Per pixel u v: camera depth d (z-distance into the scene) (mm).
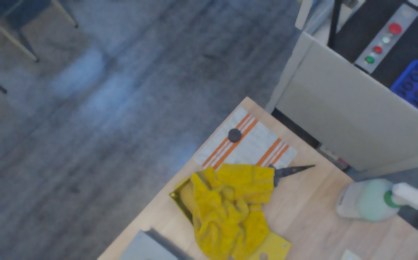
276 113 1571
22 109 1758
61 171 1642
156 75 1826
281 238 698
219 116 1741
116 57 1866
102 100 1775
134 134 1708
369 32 911
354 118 923
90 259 1503
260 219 716
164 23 1944
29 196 1601
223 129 797
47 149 1682
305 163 769
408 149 852
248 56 1866
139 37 1911
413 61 846
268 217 727
